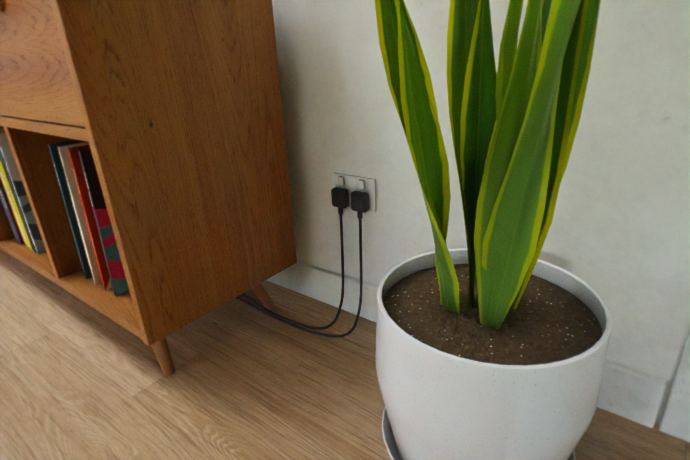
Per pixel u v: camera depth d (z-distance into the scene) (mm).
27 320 1124
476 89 525
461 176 582
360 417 782
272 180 951
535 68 438
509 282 539
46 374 926
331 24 860
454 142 560
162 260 774
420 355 522
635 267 679
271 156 934
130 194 703
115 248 891
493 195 502
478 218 528
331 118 940
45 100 702
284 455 715
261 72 866
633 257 676
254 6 820
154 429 777
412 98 459
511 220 496
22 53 694
